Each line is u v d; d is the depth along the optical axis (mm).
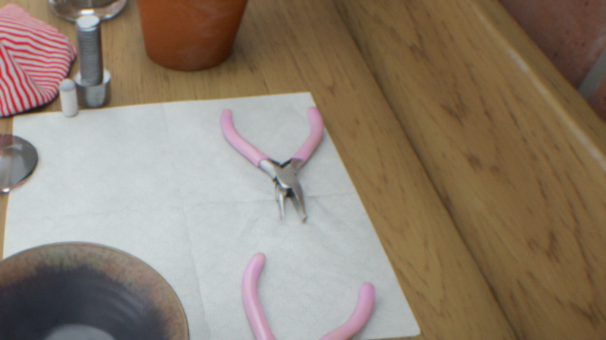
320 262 370
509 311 340
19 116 471
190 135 448
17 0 584
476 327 338
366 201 401
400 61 445
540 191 310
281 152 433
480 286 355
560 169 295
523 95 318
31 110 477
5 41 492
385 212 395
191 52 481
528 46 326
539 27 388
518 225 328
